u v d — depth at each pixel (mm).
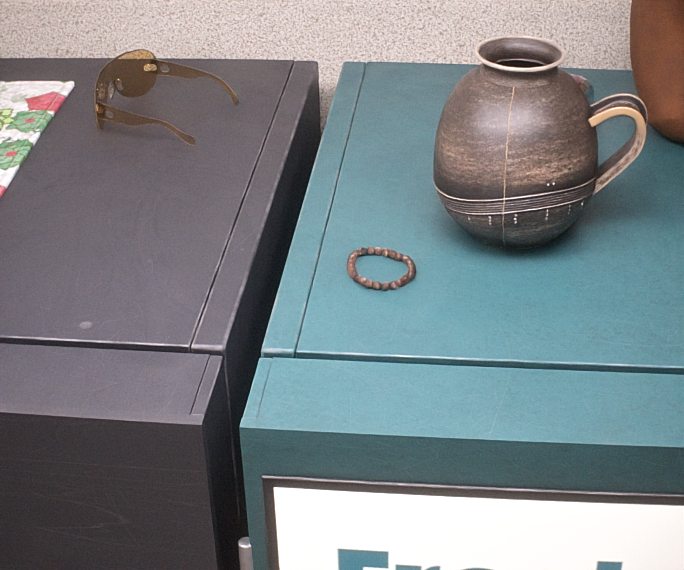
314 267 1233
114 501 1099
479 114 1178
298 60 1647
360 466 1048
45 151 1451
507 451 1024
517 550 1071
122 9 1703
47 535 1130
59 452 1077
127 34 1721
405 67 1620
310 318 1160
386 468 1046
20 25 1730
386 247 1258
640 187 1348
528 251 1246
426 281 1206
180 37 1715
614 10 1629
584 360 1097
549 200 1184
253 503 1081
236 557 1215
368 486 1053
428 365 1104
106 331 1150
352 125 1484
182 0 1687
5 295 1203
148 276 1225
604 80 1578
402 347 1120
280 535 1090
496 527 1060
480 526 1061
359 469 1049
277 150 1436
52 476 1092
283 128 1482
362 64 1630
